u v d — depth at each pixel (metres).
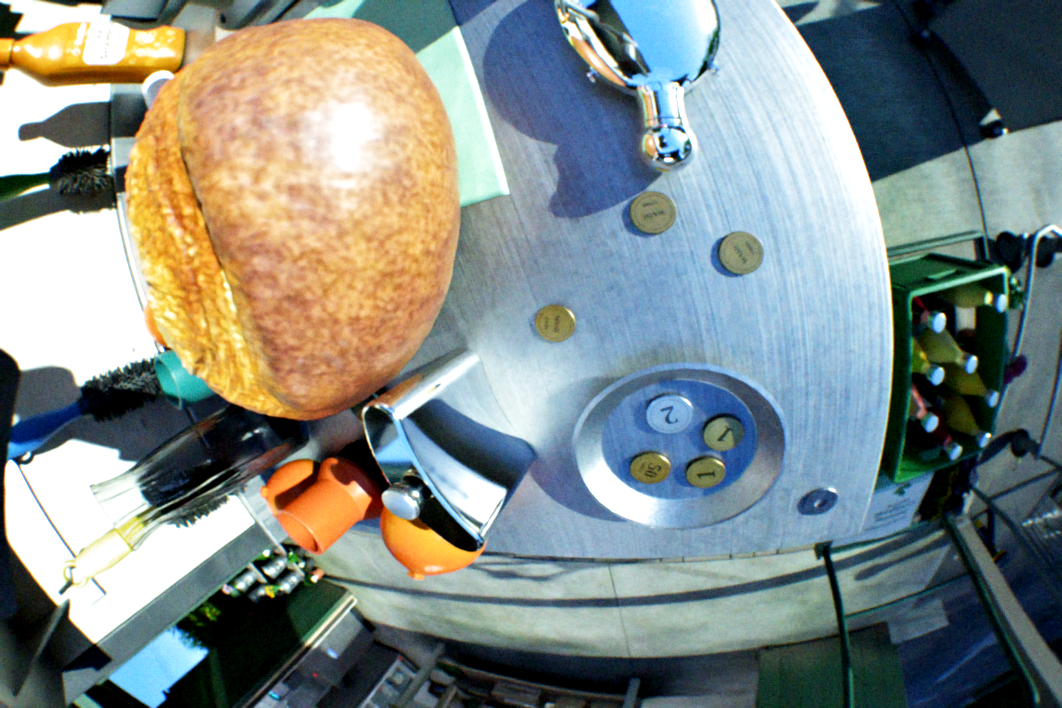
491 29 0.133
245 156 0.083
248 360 0.129
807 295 0.128
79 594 0.167
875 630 0.803
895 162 0.443
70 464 0.214
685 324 0.160
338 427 0.310
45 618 0.114
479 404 0.208
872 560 0.817
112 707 0.893
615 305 0.172
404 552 0.211
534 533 0.261
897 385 0.368
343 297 0.118
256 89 0.078
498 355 0.212
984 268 0.187
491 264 0.191
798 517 0.165
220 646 2.213
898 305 0.324
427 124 0.107
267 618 2.611
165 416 0.323
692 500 0.190
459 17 0.134
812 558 0.958
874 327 0.114
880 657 0.627
